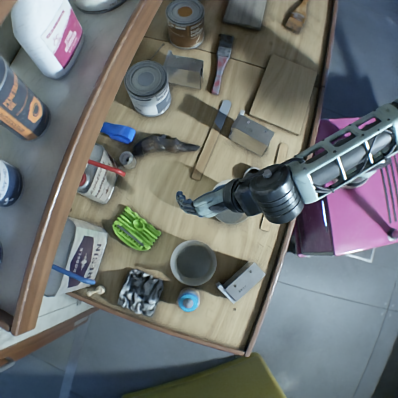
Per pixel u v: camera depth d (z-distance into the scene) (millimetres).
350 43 2011
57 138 472
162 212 881
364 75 1963
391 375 1593
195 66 855
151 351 1674
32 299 408
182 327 825
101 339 1687
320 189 563
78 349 1673
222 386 1343
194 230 872
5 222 449
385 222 1169
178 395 1397
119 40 451
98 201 843
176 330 823
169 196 889
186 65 856
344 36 2022
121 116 933
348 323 1678
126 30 454
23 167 464
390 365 1608
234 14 976
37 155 467
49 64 439
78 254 677
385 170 1208
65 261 627
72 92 485
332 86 1946
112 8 512
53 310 1057
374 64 1981
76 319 1339
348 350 1645
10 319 402
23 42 380
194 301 737
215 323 825
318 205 1291
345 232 1166
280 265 835
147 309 810
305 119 924
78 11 517
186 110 933
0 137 475
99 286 823
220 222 874
